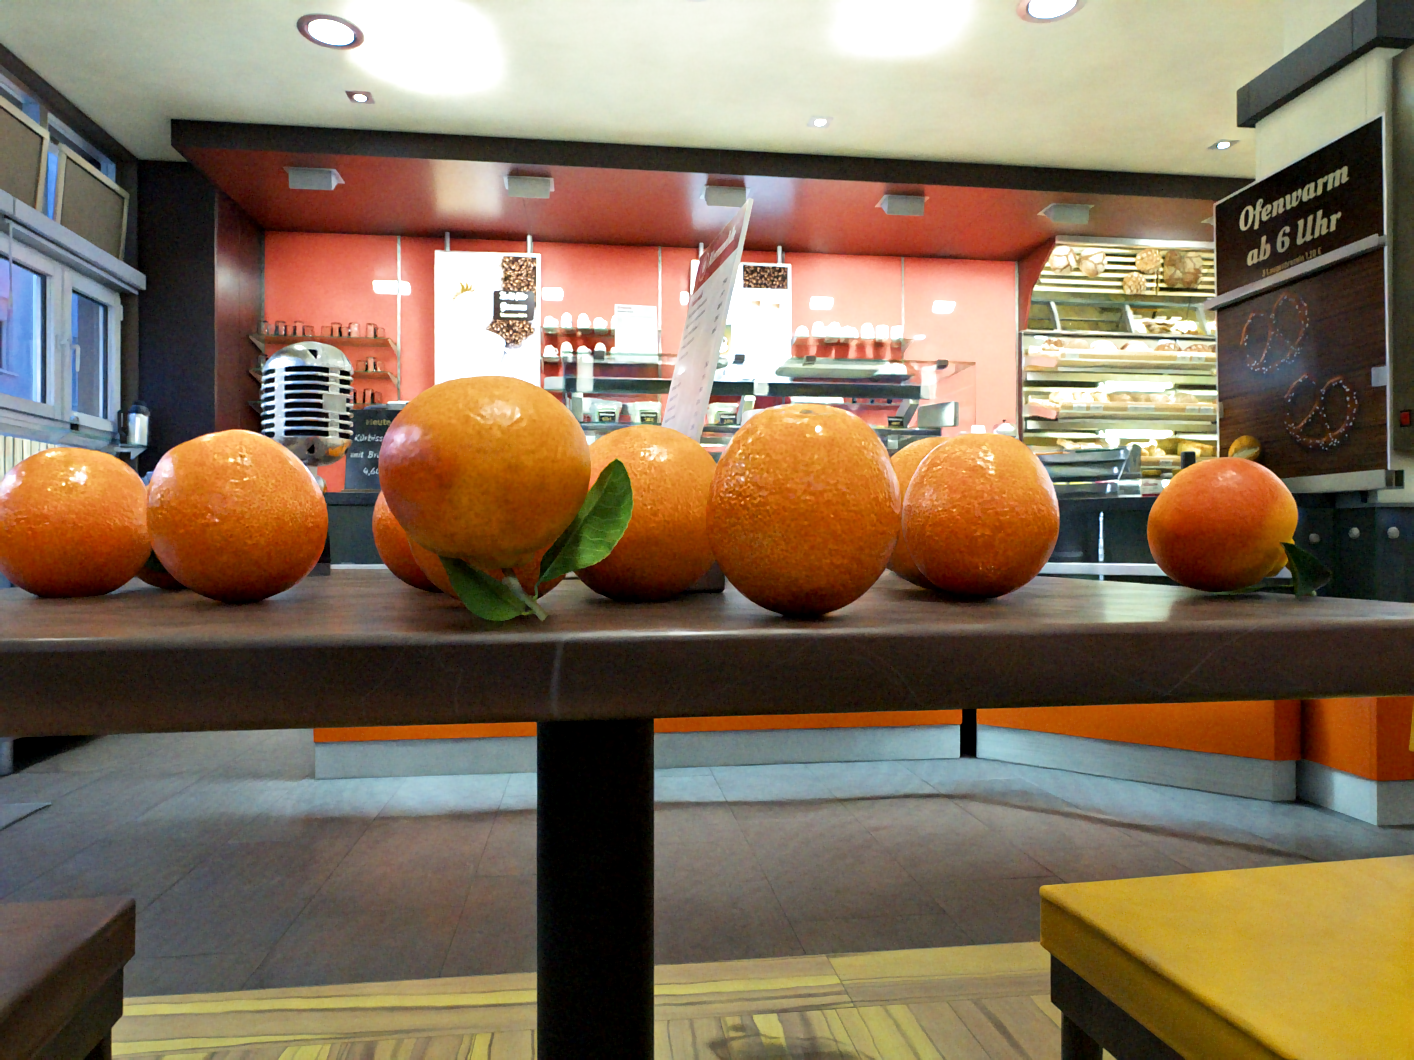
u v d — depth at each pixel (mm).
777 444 302
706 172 4892
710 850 2268
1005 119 4560
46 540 428
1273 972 655
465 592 313
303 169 4844
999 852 2251
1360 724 2497
